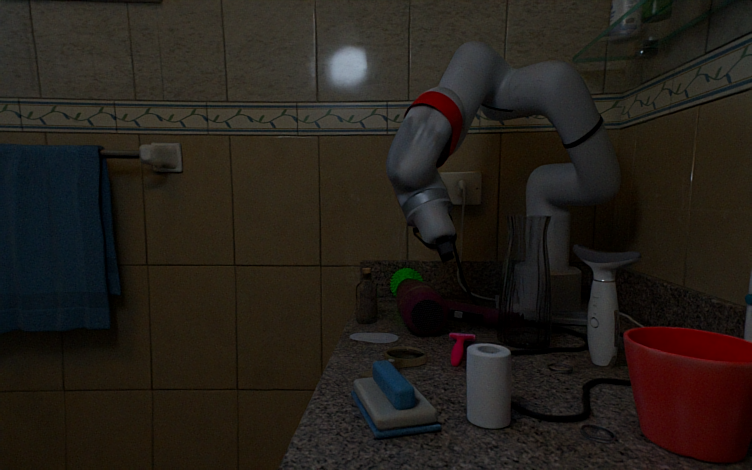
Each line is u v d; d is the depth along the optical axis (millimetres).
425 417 496
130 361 1209
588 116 800
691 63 830
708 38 791
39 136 1163
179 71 1127
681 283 843
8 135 1167
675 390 456
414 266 1120
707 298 742
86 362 1216
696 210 804
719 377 437
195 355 1197
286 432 1203
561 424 521
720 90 755
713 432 451
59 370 1222
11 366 1227
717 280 753
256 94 1121
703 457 459
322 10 1092
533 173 970
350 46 1097
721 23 763
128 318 1198
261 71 1115
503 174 1105
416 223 769
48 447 1244
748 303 526
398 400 495
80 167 1073
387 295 1131
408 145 730
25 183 1087
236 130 1132
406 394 496
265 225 1152
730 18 744
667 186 888
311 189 1136
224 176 1146
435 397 581
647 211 955
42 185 1093
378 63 1097
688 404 452
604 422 529
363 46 1095
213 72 1122
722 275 742
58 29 1134
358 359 711
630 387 623
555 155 1093
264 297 1171
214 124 1133
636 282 951
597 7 1058
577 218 1105
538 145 1093
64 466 1247
